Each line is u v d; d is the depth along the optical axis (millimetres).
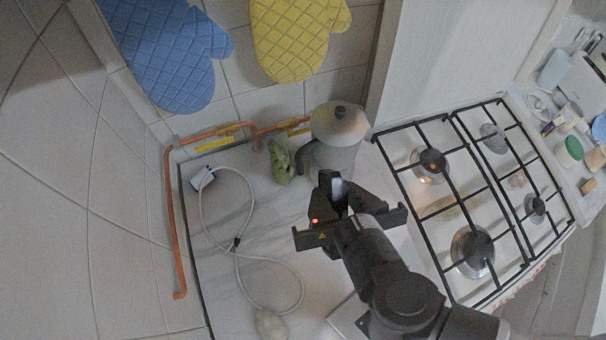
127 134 380
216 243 506
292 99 570
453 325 161
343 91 603
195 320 401
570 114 591
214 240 513
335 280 478
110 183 295
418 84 562
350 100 642
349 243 273
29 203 140
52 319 121
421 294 189
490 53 539
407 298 189
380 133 657
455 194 571
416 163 606
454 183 628
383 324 182
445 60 517
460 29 446
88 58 277
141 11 245
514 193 609
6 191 115
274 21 337
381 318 181
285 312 444
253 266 490
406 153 670
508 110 719
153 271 335
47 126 183
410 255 498
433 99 634
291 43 381
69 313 143
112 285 226
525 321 833
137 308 254
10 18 115
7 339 68
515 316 936
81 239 202
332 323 423
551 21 460
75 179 219
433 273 522
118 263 256
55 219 171
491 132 686
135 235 322
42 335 102
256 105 547
